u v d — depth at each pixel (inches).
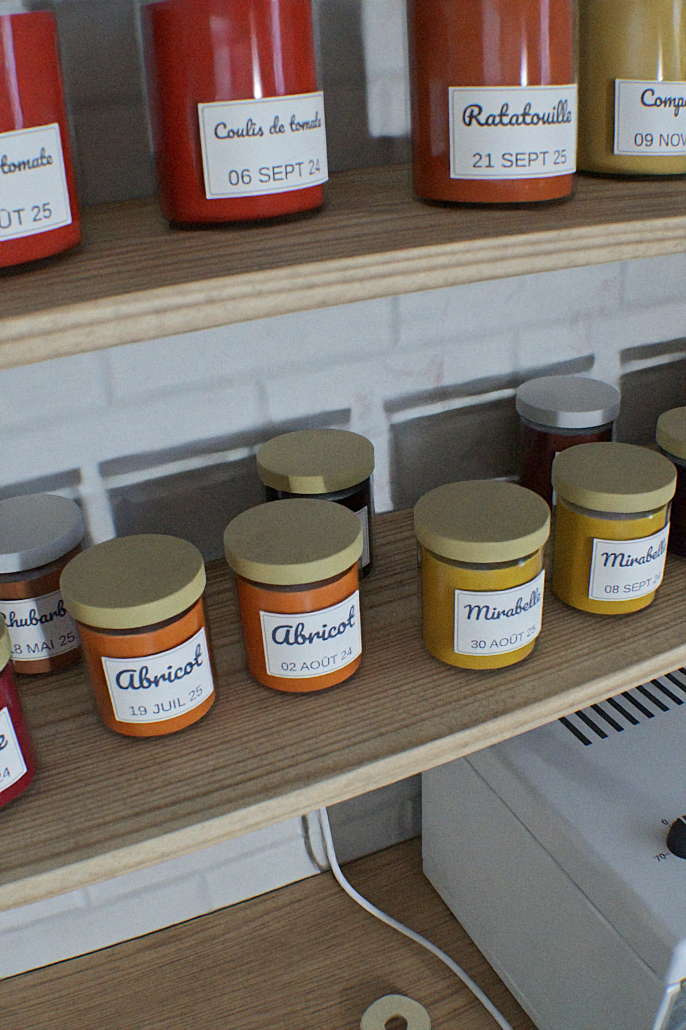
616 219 17.45
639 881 22.98
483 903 31.43
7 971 32.66
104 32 21.27
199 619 21.17
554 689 22.35
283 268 14.84
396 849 38.12
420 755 20.94
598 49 20.62
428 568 22.54
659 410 34.43
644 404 33.97
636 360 32.91
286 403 27.81
